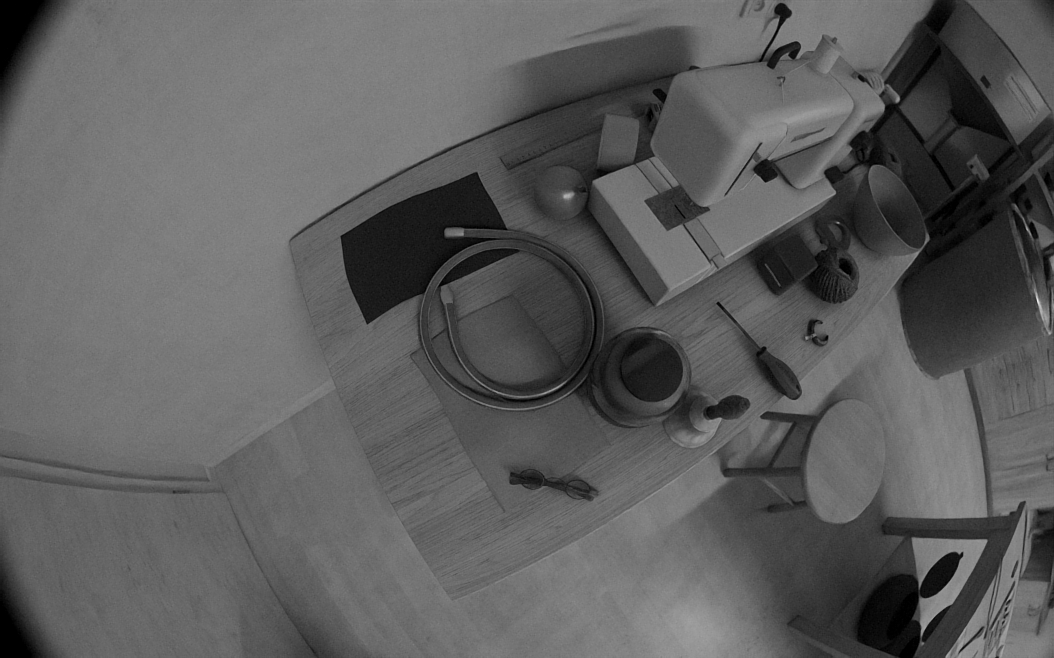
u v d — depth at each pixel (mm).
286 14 247
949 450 1277
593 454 516
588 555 1161
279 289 681
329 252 570
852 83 351
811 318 581
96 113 112
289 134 413
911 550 967
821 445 828
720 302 578
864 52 856
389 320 548
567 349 550
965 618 325
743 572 1152
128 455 636
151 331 470
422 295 559
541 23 470
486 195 602
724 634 1086
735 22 602
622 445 522
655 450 521
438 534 480
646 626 1098
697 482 1232
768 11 568
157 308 449
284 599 1029
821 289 556
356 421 511
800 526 1195
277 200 499
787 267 528
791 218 540
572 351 549
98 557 268
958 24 401
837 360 1360
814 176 505
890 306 1444
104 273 286
